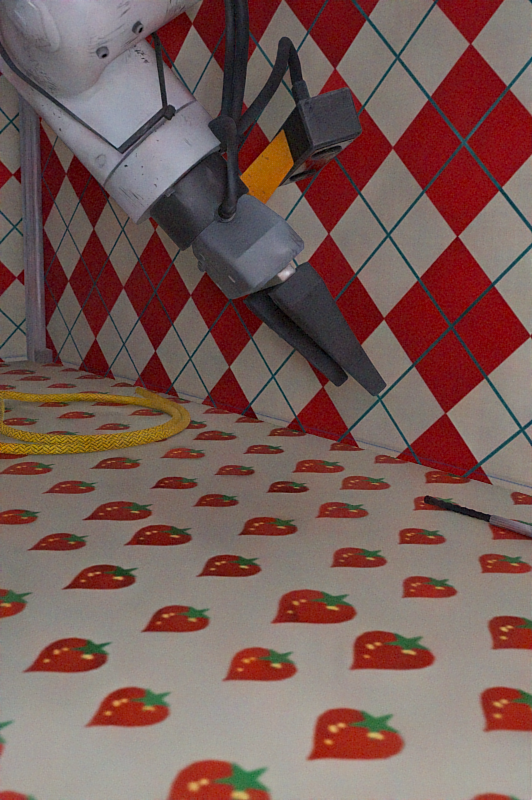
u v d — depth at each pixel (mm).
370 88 659
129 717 310
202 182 470
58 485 588
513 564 464
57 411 826
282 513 540
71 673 339
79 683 332
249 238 445
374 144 663
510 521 515
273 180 491
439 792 272
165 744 294
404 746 296
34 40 397
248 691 329
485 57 579
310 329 455
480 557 473
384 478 624
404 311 659
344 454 690
